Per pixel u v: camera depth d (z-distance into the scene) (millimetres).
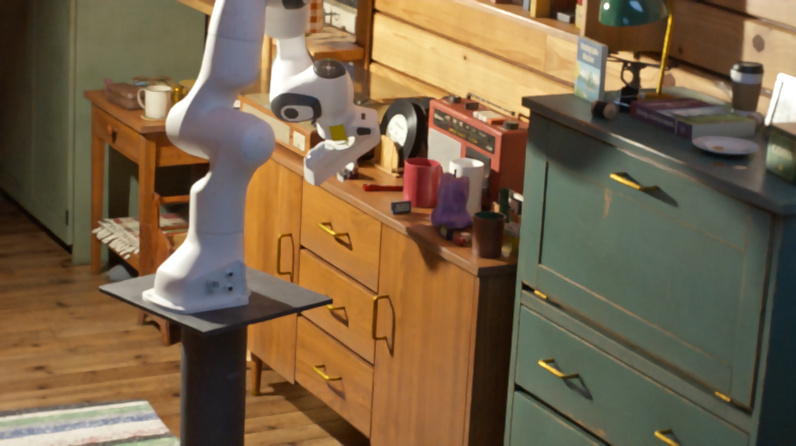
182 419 4003
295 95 4167
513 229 4153
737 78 3752
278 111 4188
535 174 3880
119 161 6274
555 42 4516
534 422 3975
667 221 3508
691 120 3619
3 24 6723
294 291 3993
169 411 5140
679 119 3621
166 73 6268
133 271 6144
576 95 3914
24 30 6488
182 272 3847
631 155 3582
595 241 3720
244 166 3797
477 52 4839
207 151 3825
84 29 6091
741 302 3331
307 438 5016
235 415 3987
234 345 3939
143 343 5631
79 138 6185
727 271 3364
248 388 5334
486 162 4429
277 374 5450
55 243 6517
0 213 6824
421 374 4321
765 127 3644
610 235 3674
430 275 4244
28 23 6444
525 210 3934
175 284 3843
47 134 6384
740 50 3915
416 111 4734
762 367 3301
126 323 5789
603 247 3698
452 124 4563
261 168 4979
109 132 5864
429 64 5048
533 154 3880
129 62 6196
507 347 4145
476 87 4850
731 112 3706
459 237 4185
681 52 4092
